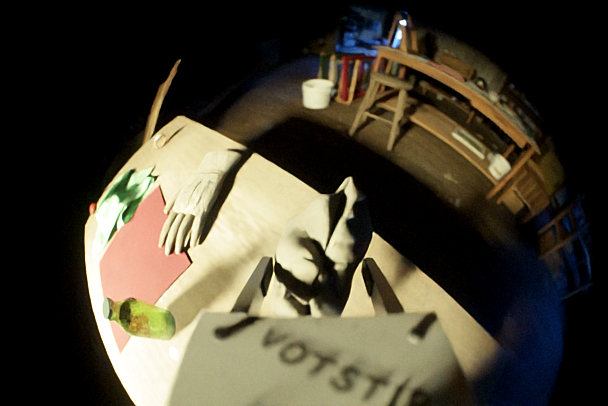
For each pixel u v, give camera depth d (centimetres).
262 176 36.5
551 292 129.3
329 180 132.2
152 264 27.9
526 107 117.0
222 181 33.6
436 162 155.3
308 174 132.6
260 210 33.9
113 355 19.4
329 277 15.2
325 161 138.3
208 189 31.3
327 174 133.9
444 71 83.7
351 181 18.4
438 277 117.2
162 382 21.5
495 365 28.3
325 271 14.7
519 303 118.5
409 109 151.6
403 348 6.6
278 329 7.1
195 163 37.0
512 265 129.7
